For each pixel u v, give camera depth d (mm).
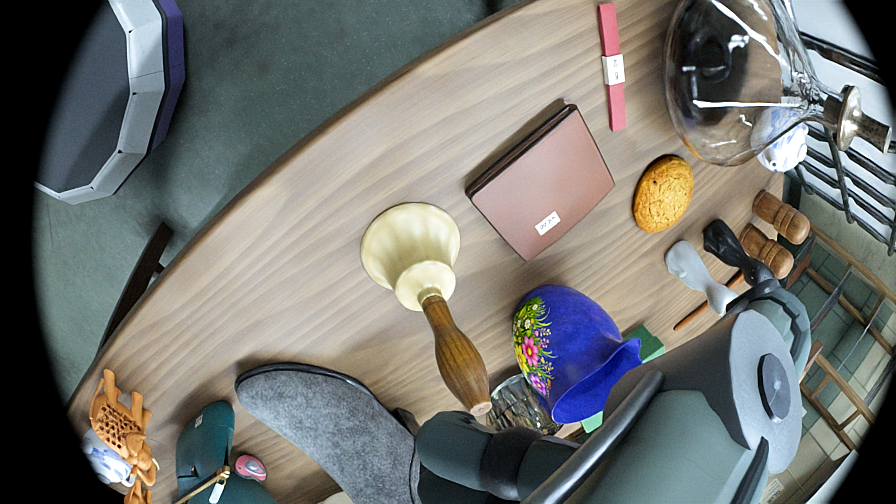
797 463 1229
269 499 403
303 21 783
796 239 409
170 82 604
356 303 333
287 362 339
